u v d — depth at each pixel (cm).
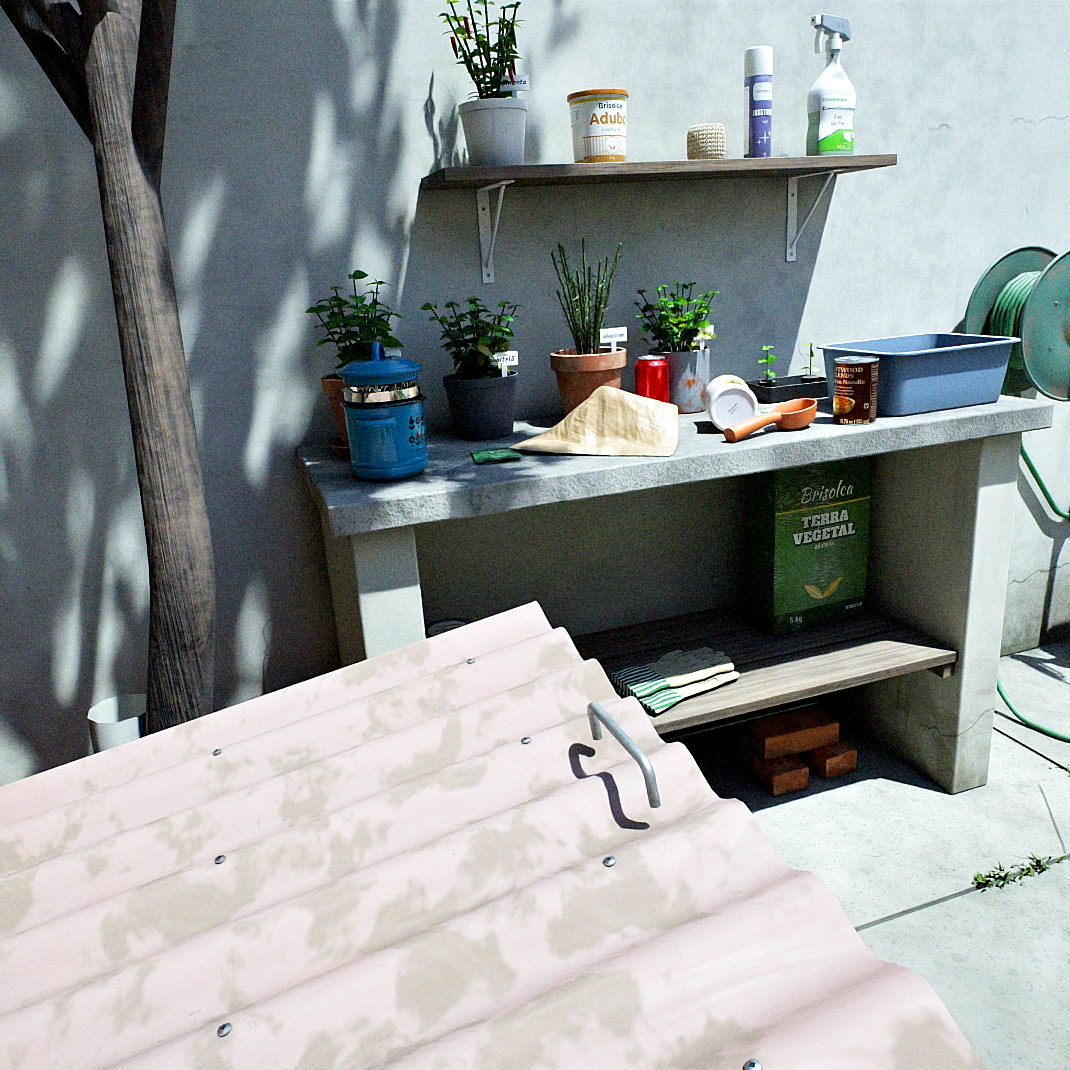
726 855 69.4
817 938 60.5
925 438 162.7
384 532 137.5
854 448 158.0
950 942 155.7
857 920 162.0
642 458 146.7
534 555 200.2
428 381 182.1
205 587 125.0
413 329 178.4
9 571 165.3
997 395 173.7
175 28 152.1
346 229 169.4
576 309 177.6
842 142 185.2
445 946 65.2
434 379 182.4
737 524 216.2
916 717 202.7
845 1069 50.9
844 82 182.7
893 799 195.9
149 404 118.4
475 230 177.5
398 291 175.6
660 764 79.9
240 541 177.9
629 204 186.6
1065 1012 140.4
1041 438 241.8
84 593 170.6
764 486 192.5
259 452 174.7
